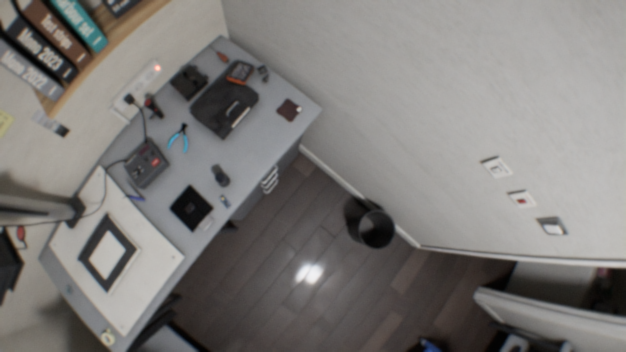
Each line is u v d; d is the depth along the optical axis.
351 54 0.681
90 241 0.742
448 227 1.155
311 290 1.644
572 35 0.230
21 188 0.510
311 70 0.886
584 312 0.819
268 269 1.628
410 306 1.717
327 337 1.603
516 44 0.330
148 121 0.886
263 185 1.377
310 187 1.753
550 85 0.331
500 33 0.339
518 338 1.493
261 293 1.596
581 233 0.491
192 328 1.484
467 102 0.533
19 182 0.492
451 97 0.559
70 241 0.741
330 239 1.716
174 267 0.801
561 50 0.266
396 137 0.882
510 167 0.577
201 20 0.826
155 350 1.227
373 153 1.105
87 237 0.758
